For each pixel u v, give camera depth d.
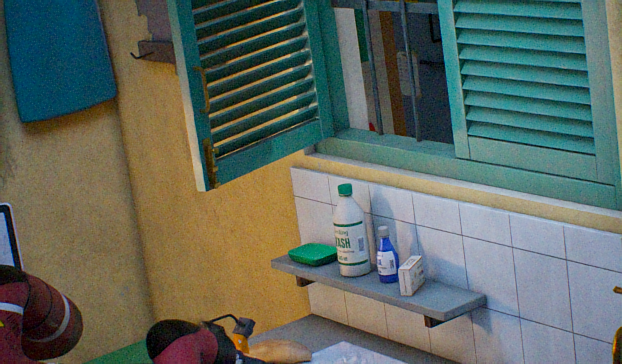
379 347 3.372
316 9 3.387
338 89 3.495
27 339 2.829
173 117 3.975
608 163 2.769
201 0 3.103
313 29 3.383
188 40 3.066
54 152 4.123
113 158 4.237
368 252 3.305
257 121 3.267
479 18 2.972
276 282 3.772
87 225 4.214
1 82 4.000
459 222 3.091
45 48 4.002
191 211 4.031
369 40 3.355
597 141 2.777
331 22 3.458
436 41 6.758
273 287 3.790
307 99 3.392
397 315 3.357
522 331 3.019
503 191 3.006
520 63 2.892
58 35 4.027
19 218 4.083
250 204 3.774
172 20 3.051
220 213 3.908
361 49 3.719
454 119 3.096
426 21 6.828
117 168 4.249
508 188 3.010
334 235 3.476
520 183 2.976
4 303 2.474
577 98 2.798
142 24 3.979
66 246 4.182
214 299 4.057
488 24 2.944
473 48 3.011
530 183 2.952
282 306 3.779
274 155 3.301
